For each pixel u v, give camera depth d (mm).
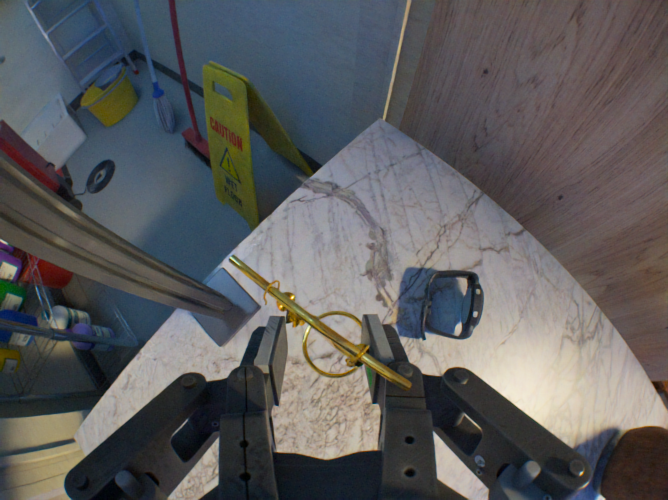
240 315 258
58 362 649
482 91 281
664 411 185
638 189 190
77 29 1015
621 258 267
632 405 208
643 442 128
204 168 1205
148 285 139
